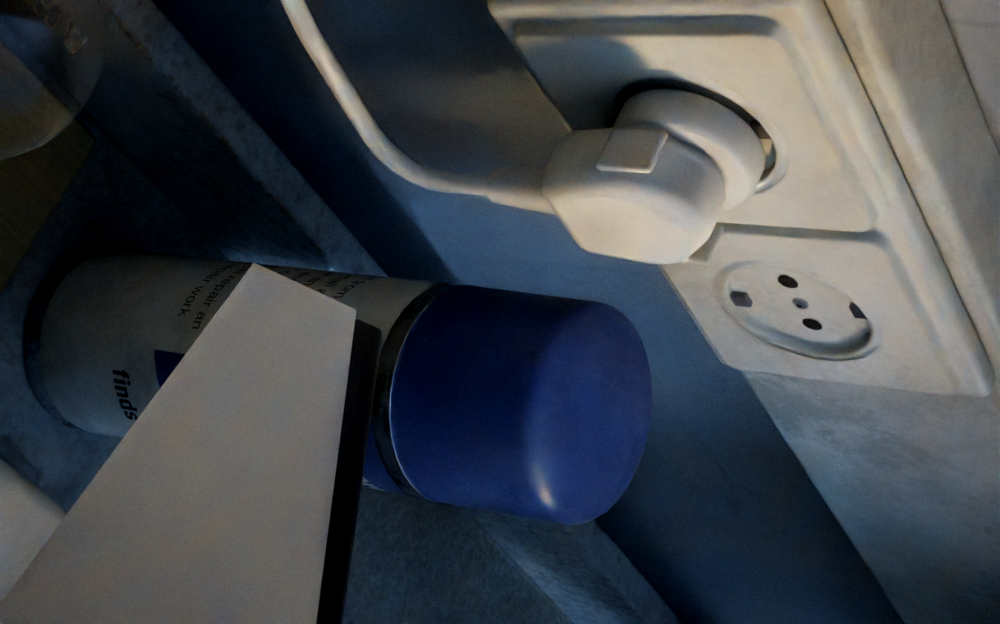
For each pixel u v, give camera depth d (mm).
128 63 490
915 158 387
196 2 523
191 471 80
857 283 417
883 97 372
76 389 508
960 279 420
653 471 689
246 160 516
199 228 570
